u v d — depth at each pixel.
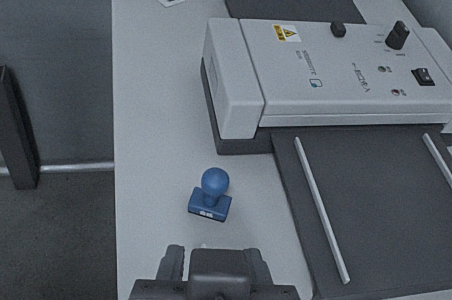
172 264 0.237
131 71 0.569
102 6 0.983
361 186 0.451
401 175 0.471
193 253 0.191
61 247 1.227
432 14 0.777
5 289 1.128
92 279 1.185
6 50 1.026
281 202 0.477
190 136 0.515
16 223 1.249
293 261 0.434
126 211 0.437
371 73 0.503
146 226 0.431
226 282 0.172
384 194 0.450
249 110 0.444
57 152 1.348
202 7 0.692
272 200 0.477
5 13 0.951
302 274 0.427
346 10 0.683
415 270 0.398
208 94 0.529
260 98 0.442
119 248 0.411
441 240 0.425
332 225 0.414
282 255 0.436
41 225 1.258
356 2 0.790
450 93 0.506
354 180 0.455
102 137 1.332
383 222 0.427
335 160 0.468
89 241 1.253
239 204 0.466
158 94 0.550
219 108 0.473
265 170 0.502
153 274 0.401
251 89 0.448
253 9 0.637
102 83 1.163
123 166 0.471
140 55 0.592
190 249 0.423
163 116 0.528
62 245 1.231
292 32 0.527
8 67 1.065
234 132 0.468
